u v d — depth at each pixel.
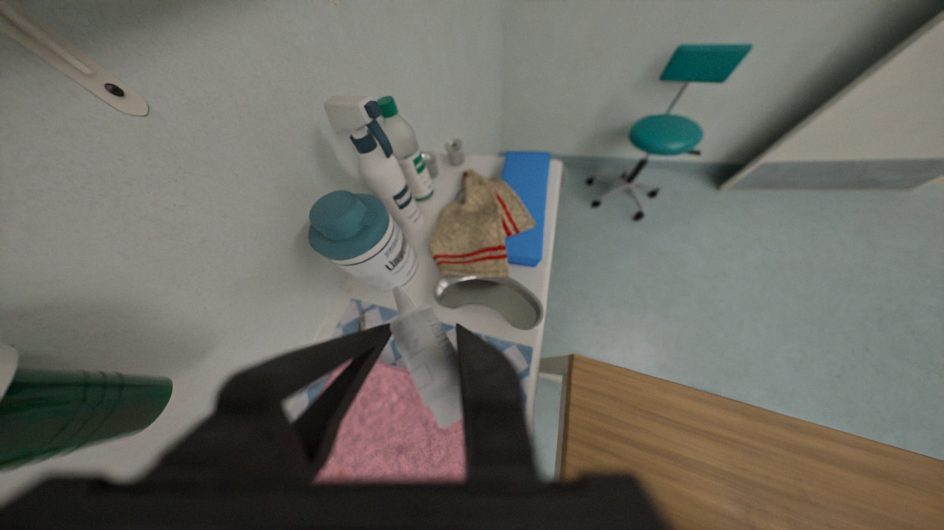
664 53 1.087
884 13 0.838
